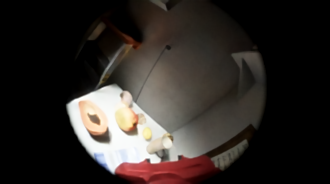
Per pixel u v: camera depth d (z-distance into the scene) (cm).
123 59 66.5
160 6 48.2
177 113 71.7
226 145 29.3
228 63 53.6
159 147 40.0
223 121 43.5
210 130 46.4
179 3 46.5
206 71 58.4
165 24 53.7
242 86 41.7
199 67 58.6
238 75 54.2
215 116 52.5
